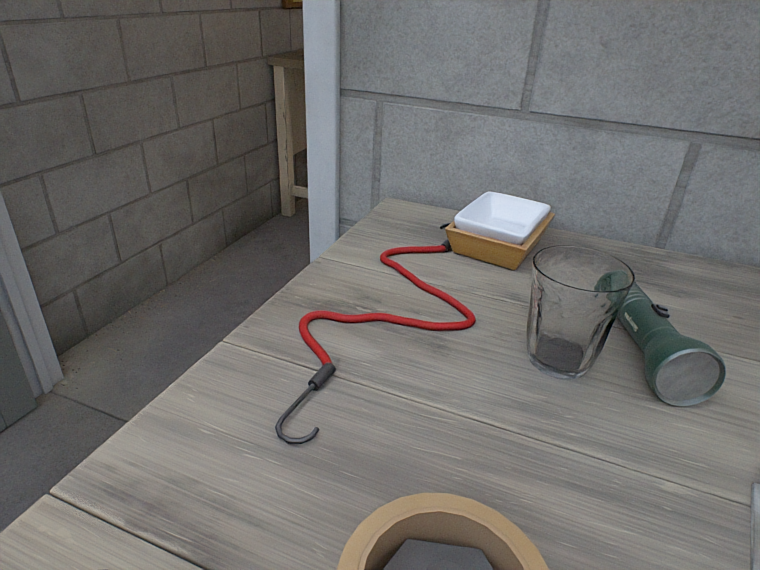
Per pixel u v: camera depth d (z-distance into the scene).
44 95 1.514
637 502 0.338
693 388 0.412
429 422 0.391
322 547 0.303
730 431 0.396
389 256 0.621
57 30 1.507
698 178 0.626
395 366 0.446
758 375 0.455
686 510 0.334
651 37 0.580
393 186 0.785
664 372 0.406
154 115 1.909
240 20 2.227
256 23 2.330
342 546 0.304
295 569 0.291
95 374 1.691
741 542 0.316
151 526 0.310
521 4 0.614
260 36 2.379
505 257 0.592
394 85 0.715
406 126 0.735
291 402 0.404
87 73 1.624
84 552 0.294
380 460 0.359
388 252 0.615
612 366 0.458
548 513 0.328
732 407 0.419
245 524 0.313
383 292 0.550
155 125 1.924
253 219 2.658
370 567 0.264
